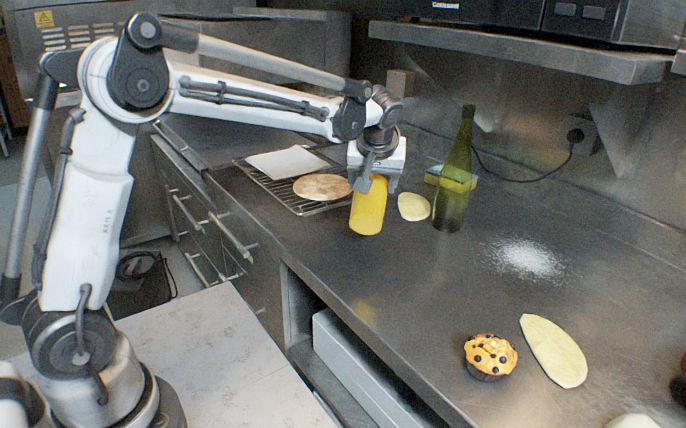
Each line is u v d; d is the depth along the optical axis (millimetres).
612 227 920
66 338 324
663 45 627
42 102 313
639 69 476
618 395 530
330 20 1274
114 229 338
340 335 1054
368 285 737
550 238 909
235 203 1017
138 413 402
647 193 852
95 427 372
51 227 316
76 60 314
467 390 542
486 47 629
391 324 651
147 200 2066
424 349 606
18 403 151
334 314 1082
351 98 453
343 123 461
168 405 472
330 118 467
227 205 1146
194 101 344
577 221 987
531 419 501
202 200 1373
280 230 897
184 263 2244
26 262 2172
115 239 347
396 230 915
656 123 795
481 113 1080
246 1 1908
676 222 815
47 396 346
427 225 941
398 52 1356
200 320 666
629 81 473
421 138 1355
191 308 690
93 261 327
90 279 331
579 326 656
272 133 1603
